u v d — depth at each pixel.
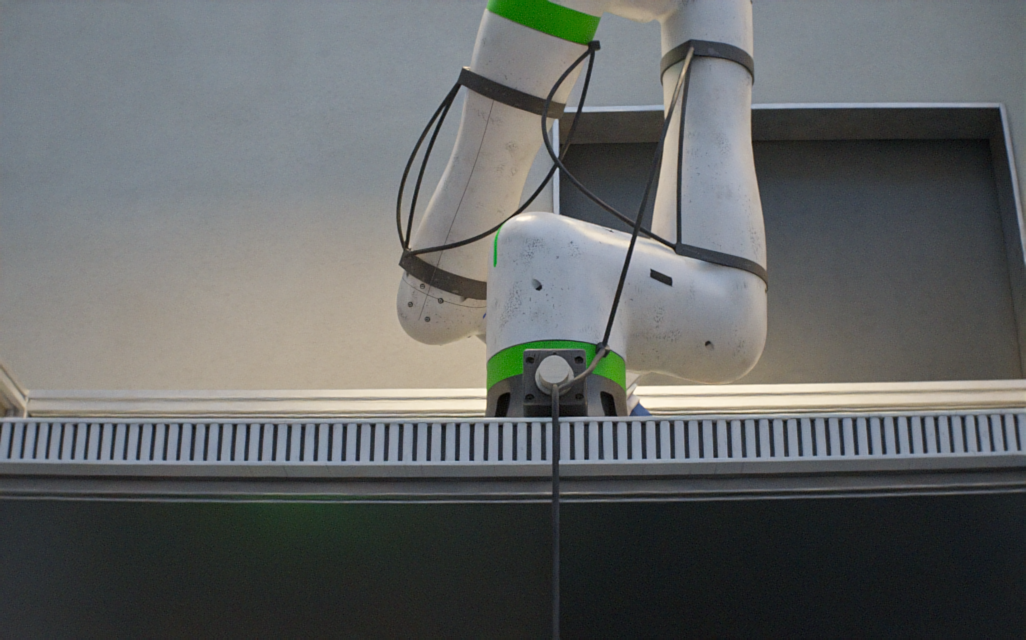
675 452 1.402
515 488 1.435
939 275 3.238
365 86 3.371
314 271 3.189
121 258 3.229
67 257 3.238
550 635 2.049
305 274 3.188
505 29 1.730
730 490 1.426
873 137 3.374
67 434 1.430
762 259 1.680
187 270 3.208
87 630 2.083
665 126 1.565
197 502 1.466
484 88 1.749
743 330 1.635
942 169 3.344
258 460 1.416
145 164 3.323
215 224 3.249
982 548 1.718
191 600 1.921
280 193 3.271
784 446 1.402
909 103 3.267
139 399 2.858
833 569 1.781
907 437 1.397
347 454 1.412
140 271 3.213
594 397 1.492
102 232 3.258
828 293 3.236
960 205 3.305
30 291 3.210
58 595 1.923
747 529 1.643
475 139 1.772
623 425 1.413
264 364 3.109
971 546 1.710
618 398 1.517
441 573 1.791
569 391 1.441
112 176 3.315
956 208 3.303
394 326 3.127
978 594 1.894
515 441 1.414
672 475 1.442
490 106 1.755
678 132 1.731
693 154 1.705
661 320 1.585
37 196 3.307
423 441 1.414
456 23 3.427
